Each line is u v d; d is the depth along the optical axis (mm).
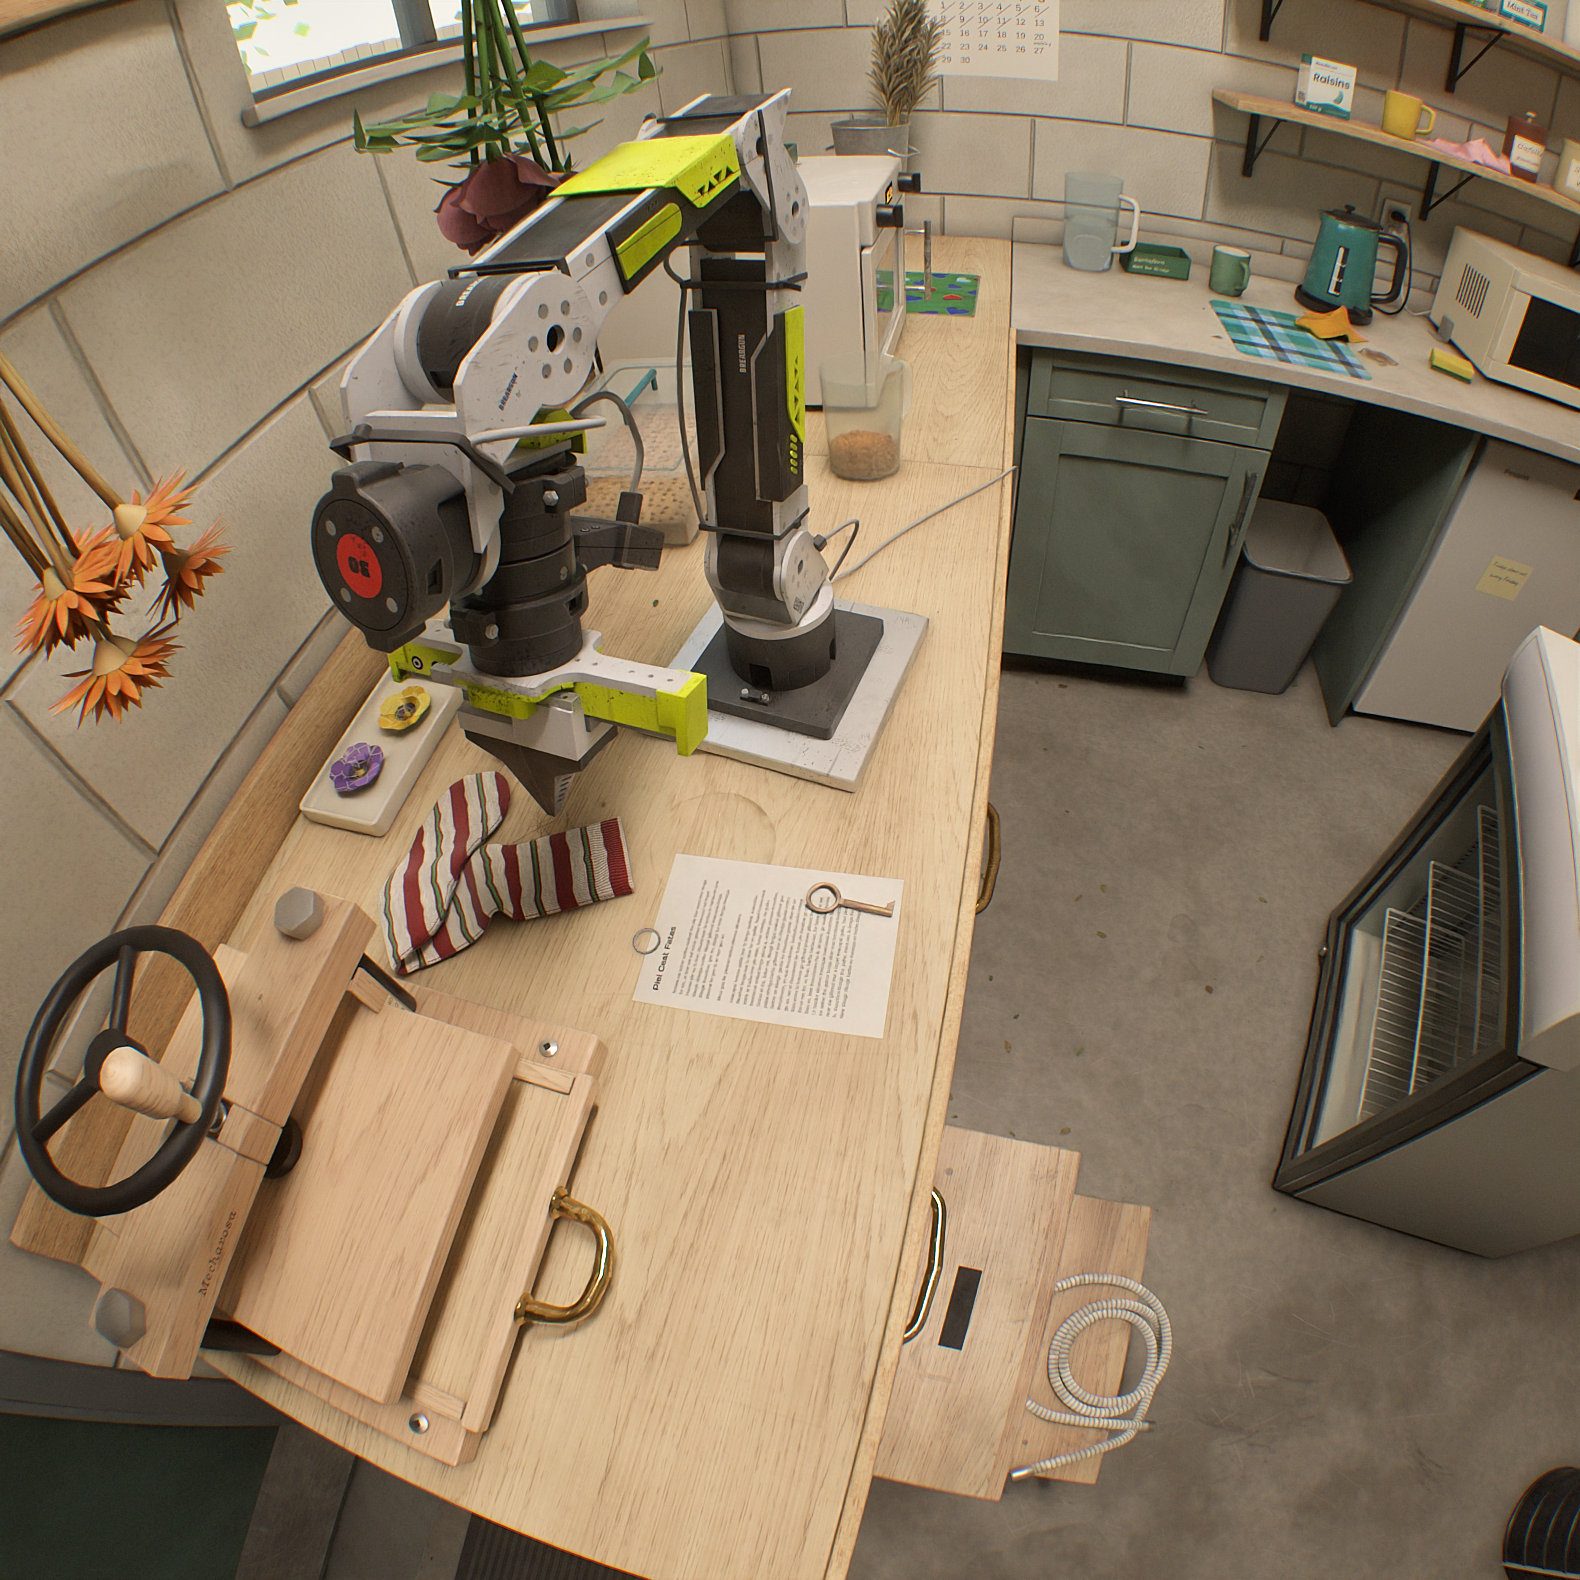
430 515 268
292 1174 391
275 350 576
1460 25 831
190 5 345
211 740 595
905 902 592
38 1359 364
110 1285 286
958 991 544
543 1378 399
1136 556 1567
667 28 1082
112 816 498
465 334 269
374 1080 429
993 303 1316
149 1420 453
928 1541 872
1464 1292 947
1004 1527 872
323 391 647
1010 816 1699
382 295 686
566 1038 515
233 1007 393
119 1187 248
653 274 942
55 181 319
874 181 899
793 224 434
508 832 663
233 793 627
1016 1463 775
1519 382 1109
